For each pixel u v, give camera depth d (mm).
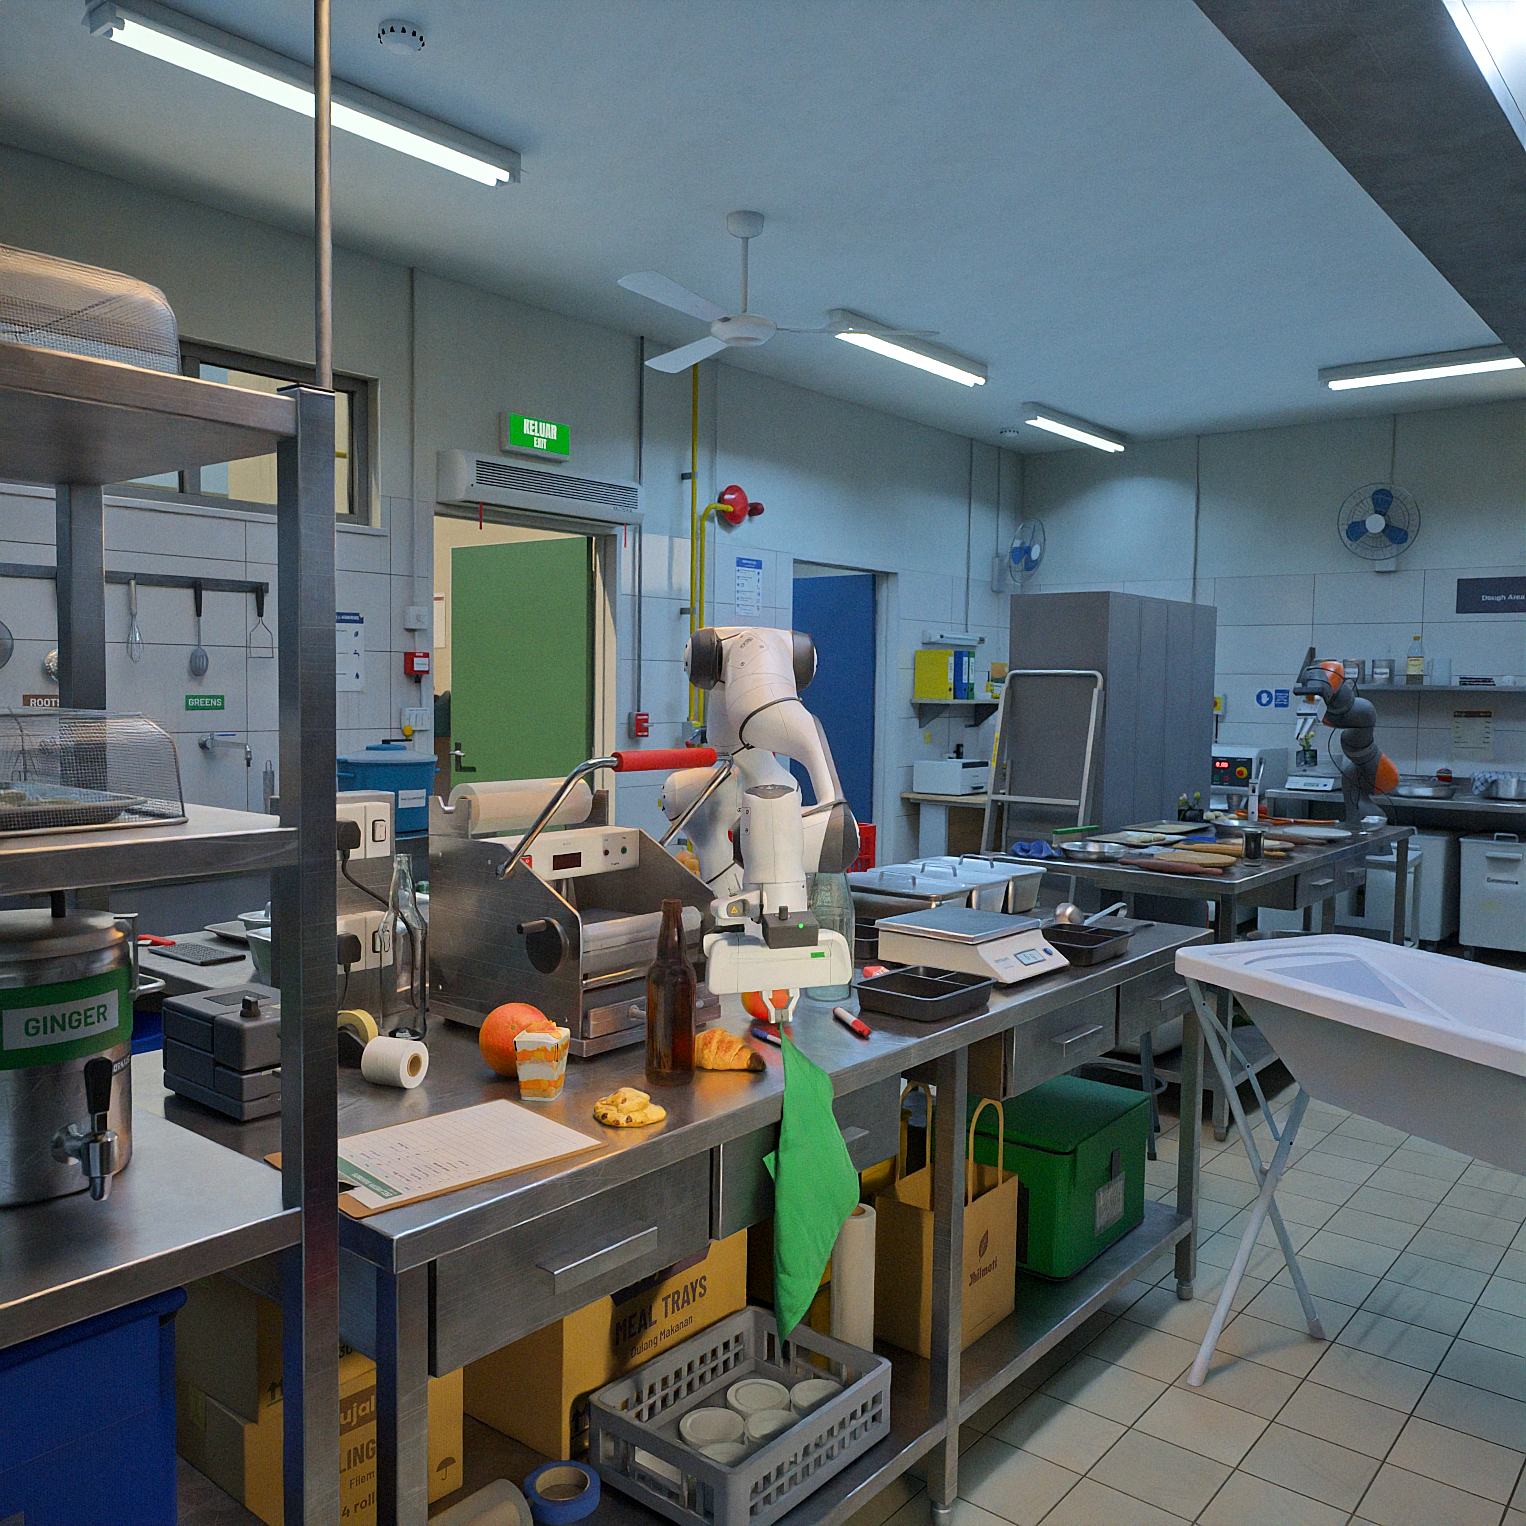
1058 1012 2399
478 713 6614
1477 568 7226
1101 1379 2653
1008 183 4135
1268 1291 3053
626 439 6021
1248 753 7465
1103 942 2582
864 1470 2001
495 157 3887
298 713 1166
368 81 3494
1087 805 5220
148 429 1123
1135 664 5497
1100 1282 2646
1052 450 8779
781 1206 1722
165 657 4404
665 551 6258
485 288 5331
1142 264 4905
